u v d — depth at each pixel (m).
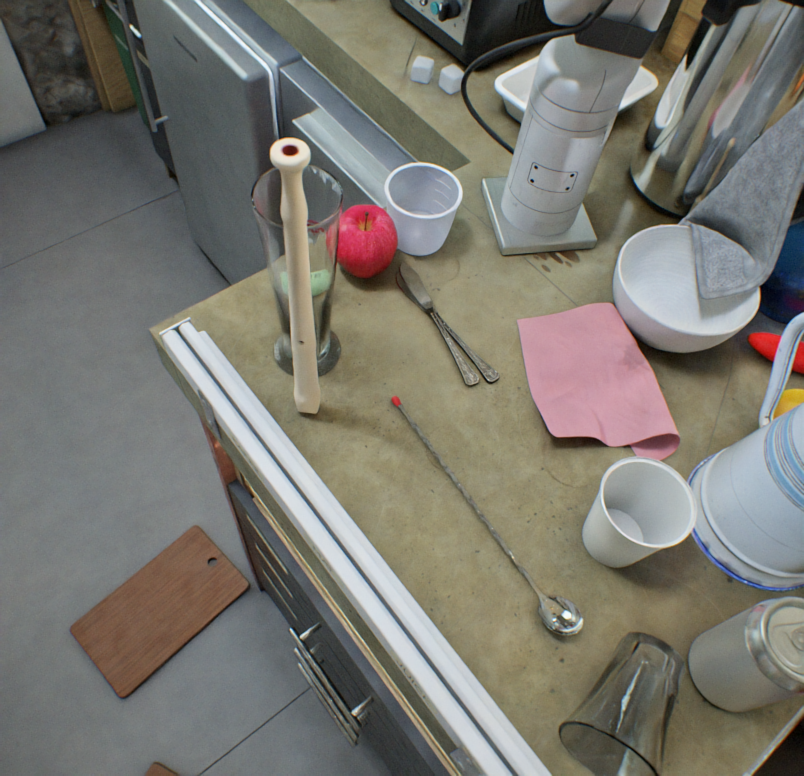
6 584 1.582
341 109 1.212
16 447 1.753
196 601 1.574
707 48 0.747
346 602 0.640
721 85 0.751
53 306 1.979
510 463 0.703
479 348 0.773
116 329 1.953
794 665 0.502
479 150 0.938
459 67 1.028
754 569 0.638
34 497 1.690
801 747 1.514
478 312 0.798
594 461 0.710
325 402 0.725
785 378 0.622
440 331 0.772
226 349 0.751
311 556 0.665
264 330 0.766
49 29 2.115
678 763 0.573
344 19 1.071
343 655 1.024
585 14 0.615
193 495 1.719
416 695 0.597
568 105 0.694
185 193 1.899
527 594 0.636
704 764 0.574
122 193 2.218
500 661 0.605
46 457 1.745
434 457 0.701
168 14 1.367
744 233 0.755
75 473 1.728
